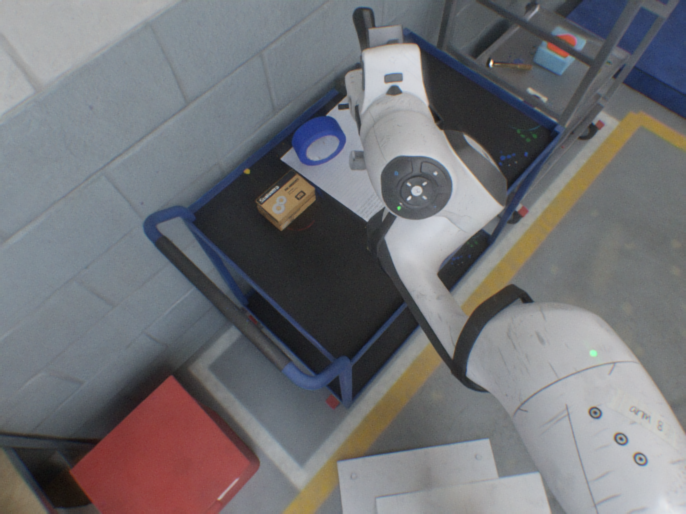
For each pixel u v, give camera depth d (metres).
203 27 0.856
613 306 1.804
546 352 0.370
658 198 1.997
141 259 1.150
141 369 1.512
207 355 1.744
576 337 0.368
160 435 1.226
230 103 1.037
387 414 1.652
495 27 1.954
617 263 1.877
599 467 0.320
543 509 0.954
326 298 1.000
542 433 0.354
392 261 0.559
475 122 1.188
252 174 1.131
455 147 0.504
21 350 1.034
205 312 1.607
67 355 1.171
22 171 0.767
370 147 0.498
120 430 1.232
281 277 1.021
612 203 1.990
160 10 0.773
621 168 2.061
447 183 0.465
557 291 1.832
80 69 0.735
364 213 1.084
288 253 1.044
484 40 1.954
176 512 1.153
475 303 1.815
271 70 1.070
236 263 1.036
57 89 0.725
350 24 1.186
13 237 0.838
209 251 1.220
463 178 0.490
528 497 0.963
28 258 0.888
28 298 0.953
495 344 0.409
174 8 0.790
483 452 1.587
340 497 1.547
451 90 1.232
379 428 1.633
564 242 1.917
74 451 1.467
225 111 1.042
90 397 1.383
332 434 1.627
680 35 2.229
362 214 1.083
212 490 1.172
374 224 0.582
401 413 1.653
